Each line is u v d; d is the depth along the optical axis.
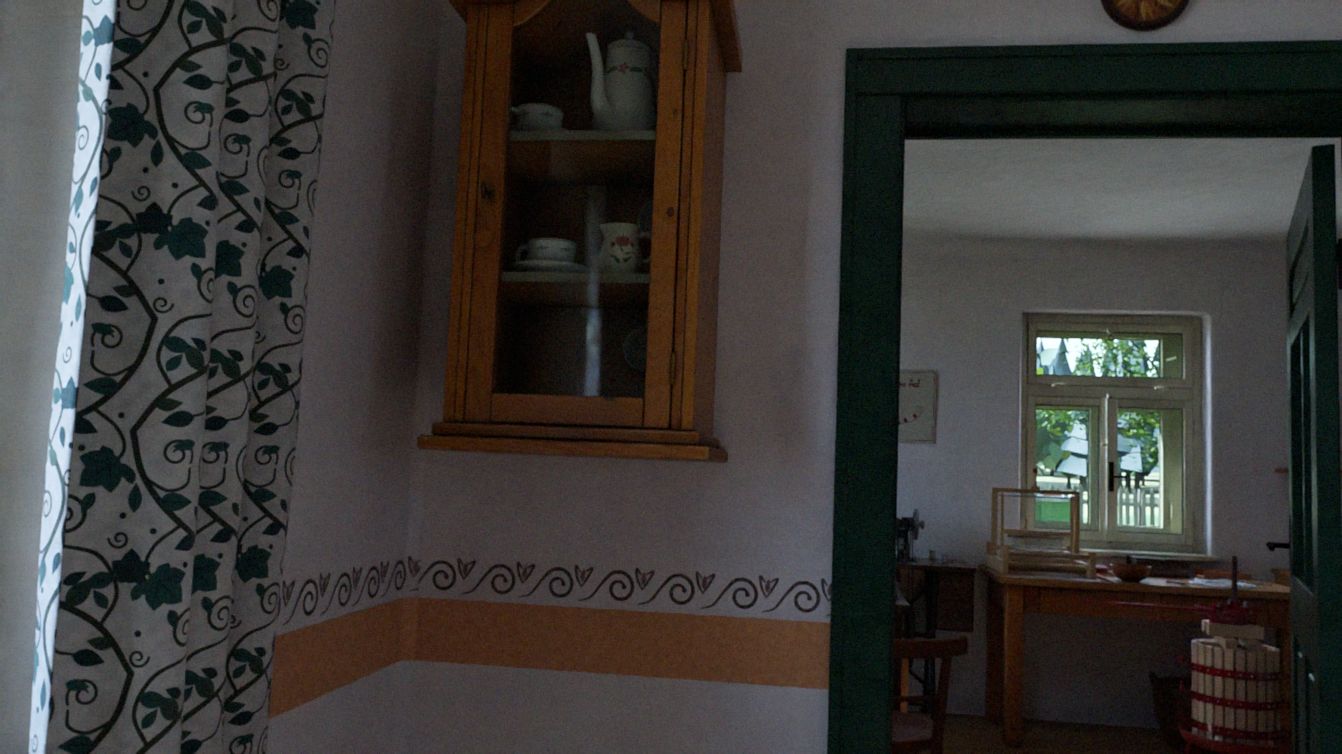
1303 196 2.244
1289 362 2.681
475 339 1.654
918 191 4.354
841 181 1.918
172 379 1.007
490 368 1.646
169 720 0.994
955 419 5.204
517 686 1.913
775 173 1.937
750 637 1.861
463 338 1.657
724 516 1.890
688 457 1.559
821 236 1.914
